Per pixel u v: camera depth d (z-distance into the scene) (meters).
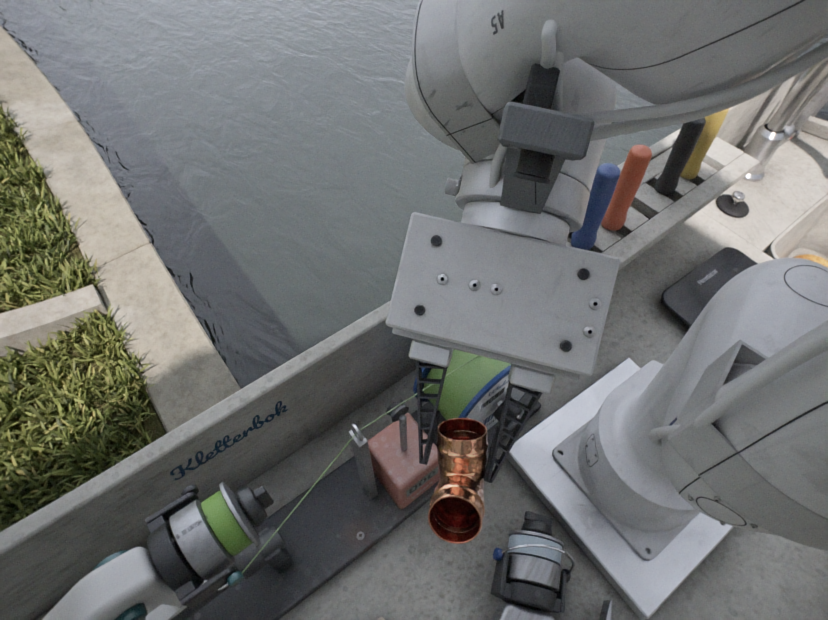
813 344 0.153
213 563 0.305
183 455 0.393
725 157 0.634
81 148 2.528
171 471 0.396
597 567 0.450
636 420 0.409
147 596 0.294
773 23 0.181
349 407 0.528
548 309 0.268
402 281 0.276
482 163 0.275
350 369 0.477
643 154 0.469
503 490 0.495
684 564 0.438
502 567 0.414
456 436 0.316
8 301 1.831
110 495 0.365
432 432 0.301
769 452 0.185
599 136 0.246
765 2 0.176
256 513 0.326
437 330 0.273
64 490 1.489
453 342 0.274
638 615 0.424
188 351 1.798
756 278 0.284
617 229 0.541
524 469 0.490
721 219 0.748
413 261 0.275
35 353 1.724
